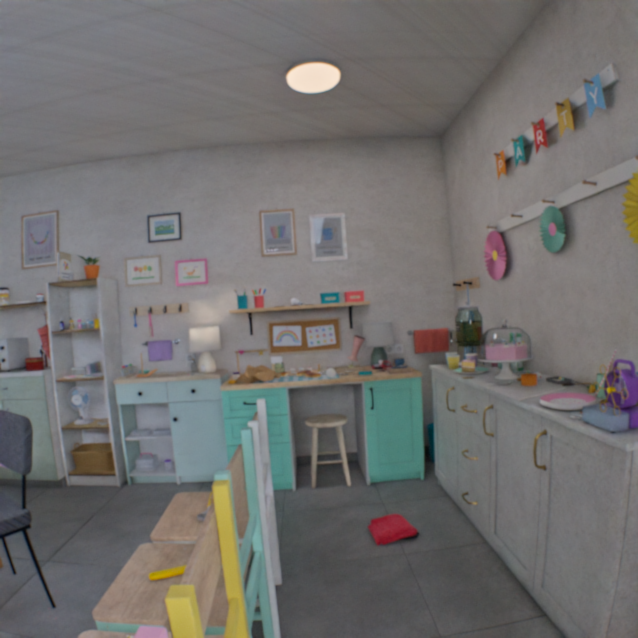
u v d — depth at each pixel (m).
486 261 2.614
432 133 3.263
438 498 2.546
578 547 1.171
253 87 2.412
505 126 2.235
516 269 2.316
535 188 2.019
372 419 2.824
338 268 3.336
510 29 1.848
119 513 2.526
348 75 2.344
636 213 1.294
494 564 1.765
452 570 1.767
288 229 3.305
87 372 3.099
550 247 1.878
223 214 3.295
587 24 1.369
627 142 1.318
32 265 3.242
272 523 1.759
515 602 1.474
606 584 1.000
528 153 2.037
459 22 1.820
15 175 3.222
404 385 2.825
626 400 1.065
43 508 2.548
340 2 1.677
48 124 2.474
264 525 1.377
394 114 2.902
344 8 1.722
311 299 3.335
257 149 3.290
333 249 3.320
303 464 3.355
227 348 3.324
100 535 2.221
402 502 2.541
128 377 3.073
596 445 1.097
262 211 3.286
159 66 2.058
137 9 1.566
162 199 3.276
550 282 1.976
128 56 1.916
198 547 0.691
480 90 2.474
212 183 3.286
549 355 2.029
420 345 3.296
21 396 2.841
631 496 0.969
